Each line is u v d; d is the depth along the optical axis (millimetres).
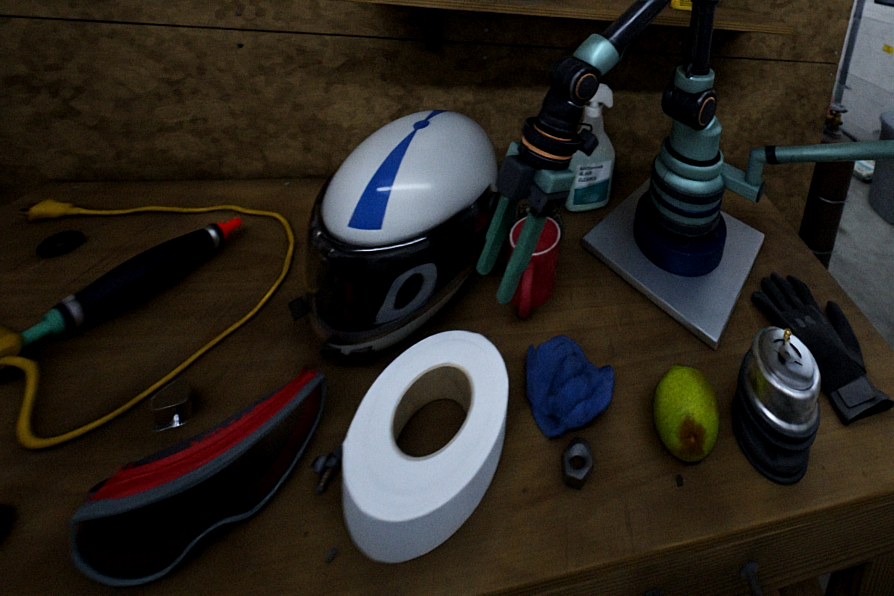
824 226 1290
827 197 1273
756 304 610
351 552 328
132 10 655
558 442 416
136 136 693
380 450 356
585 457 398
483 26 781
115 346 451
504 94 819
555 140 385
